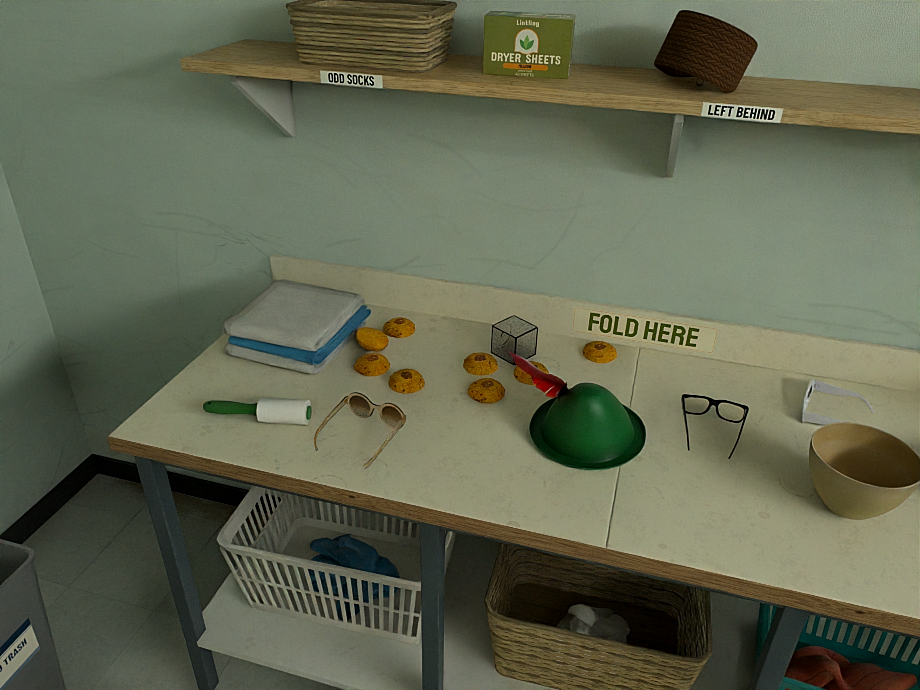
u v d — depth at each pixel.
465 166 1.725
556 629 1.619
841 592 1.181
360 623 1.914
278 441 1.480
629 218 1.676
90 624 2.163
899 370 1.654
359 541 2.056
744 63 1.307
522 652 1.708
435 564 1.460
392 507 1.349
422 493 1.359
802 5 1.377
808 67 1.425
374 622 1.918
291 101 1.758
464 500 1.345
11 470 2.344
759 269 1.649
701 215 1.626
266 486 1.495
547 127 1.626
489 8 1.536
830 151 1.488
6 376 2.265
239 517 1.881
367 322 1.896
